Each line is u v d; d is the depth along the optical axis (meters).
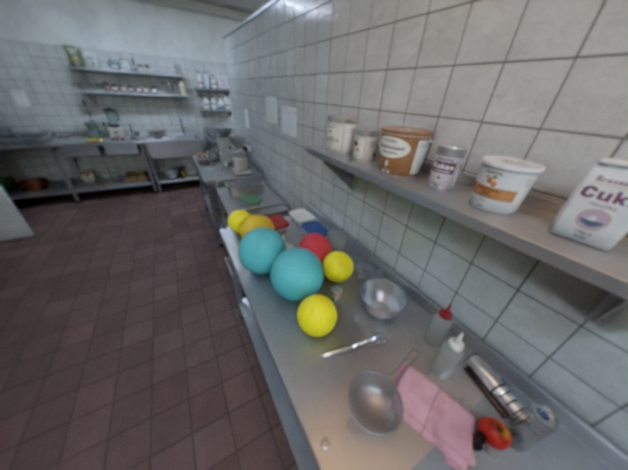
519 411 0.672
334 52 1.205
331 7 1.151
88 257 2.569
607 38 0.482
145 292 2.181
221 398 1.468
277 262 0.973
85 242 2.803
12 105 3.327
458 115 0.761
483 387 0.767
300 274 0.924
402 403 0.661
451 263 0.902
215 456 1.235
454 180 0.699
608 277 0.397
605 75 0.495
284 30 1.585
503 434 0.615
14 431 1.280
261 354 1.523
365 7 0.979
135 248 2.755
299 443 1.146
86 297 2.095
